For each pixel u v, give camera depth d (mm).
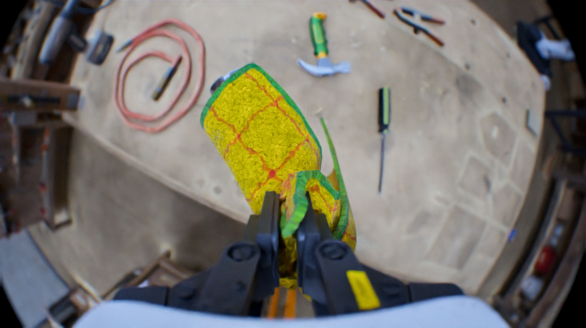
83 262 1738
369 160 479
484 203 466
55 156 1405
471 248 489
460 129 447
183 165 515
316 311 61
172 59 463
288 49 456
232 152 107
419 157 468
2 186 670
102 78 499
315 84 464
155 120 496
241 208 518
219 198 519
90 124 525
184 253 1528
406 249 503
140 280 1115
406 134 463
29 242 1788
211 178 514
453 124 447
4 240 1224
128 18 465
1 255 984
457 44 411
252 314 60
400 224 495
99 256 1668
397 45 432
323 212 105
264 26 451
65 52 1004
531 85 385
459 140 451
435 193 476
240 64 469
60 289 1706
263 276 63
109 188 1514
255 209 112
